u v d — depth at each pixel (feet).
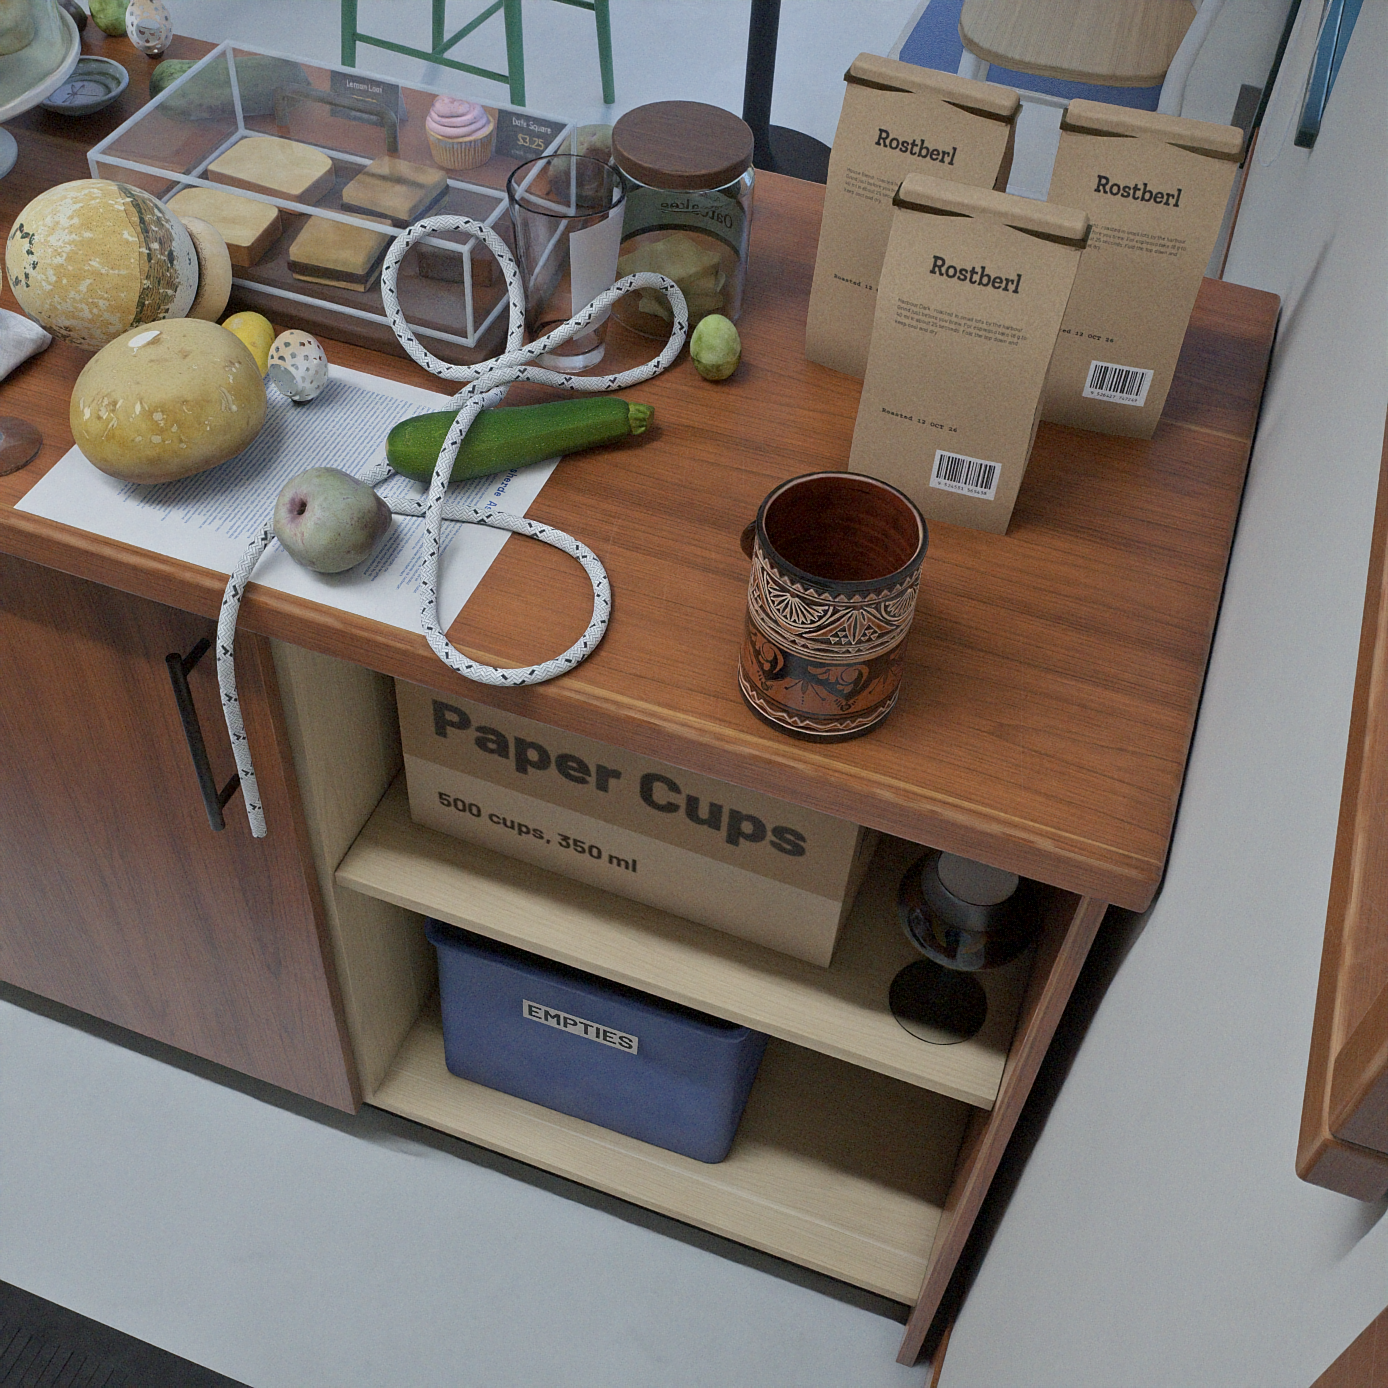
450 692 3.636
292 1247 5.738
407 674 3.646
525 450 3.898
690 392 4.218
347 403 4.120
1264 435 4.058
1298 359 3.786
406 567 3.736
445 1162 5.981
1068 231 3.376
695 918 4.679
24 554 3.848
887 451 3.825
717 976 4.580
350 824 4.771
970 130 3.767
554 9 12.083
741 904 4.546
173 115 4.923
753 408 4.187
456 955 5.196
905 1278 5.375
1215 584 3.831
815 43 11.921
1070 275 3.436
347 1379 5.445
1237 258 8.388
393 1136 6.040
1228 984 2.200
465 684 3.597
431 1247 5.764
